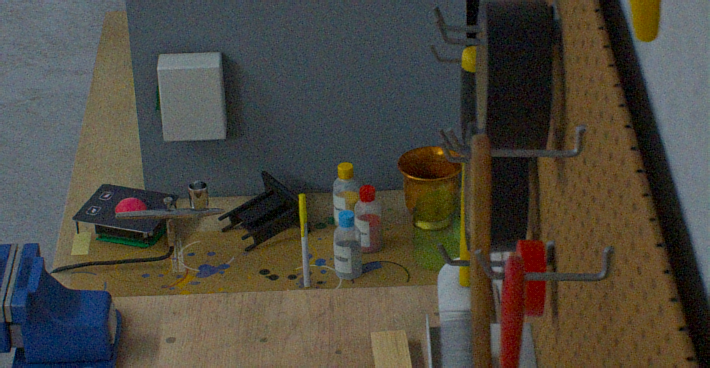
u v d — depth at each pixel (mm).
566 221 1527
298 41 2888
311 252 2876
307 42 2889
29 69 3652
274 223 2888
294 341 2603
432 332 1896
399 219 2945
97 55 3427
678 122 1109
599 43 1274
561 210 1563
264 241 2891
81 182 3065
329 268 2839
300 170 2995
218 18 2867
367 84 2925
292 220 2905
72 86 3671
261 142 2970
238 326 2636
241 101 2935
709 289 1028
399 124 2960
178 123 2900
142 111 2940
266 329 2628
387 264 2843
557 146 1575
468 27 1542
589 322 1394
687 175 1085
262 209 2917
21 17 3599
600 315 1325
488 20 1510
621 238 1201
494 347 1872
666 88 1147
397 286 2705
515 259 1244
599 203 1307
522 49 1498
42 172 3760
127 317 2662
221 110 2891
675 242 1136
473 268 1419
